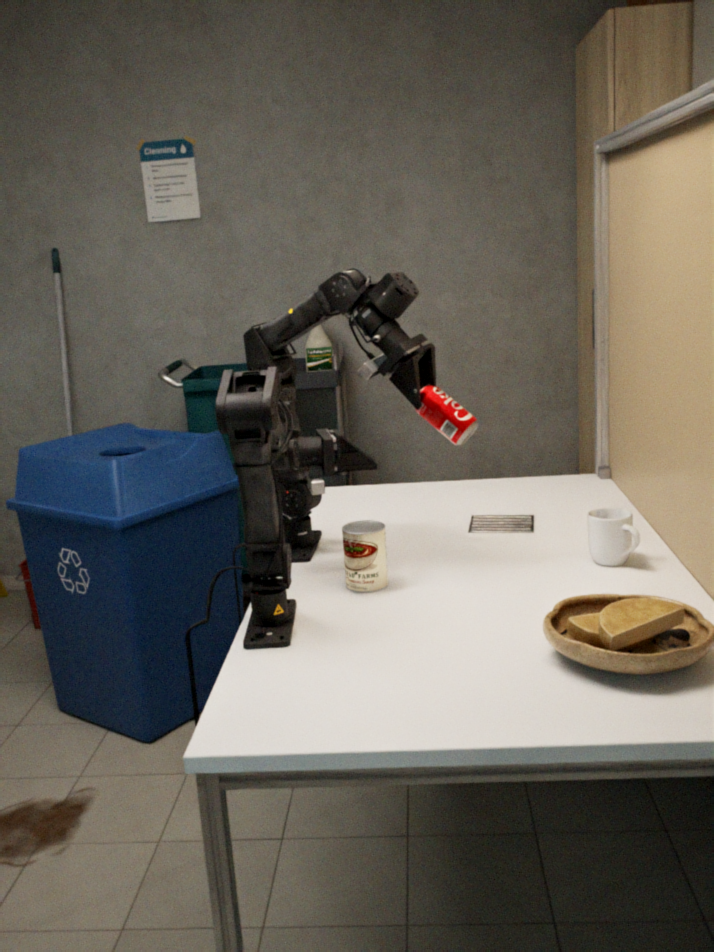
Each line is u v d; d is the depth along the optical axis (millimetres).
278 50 3544
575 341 3747
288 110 3594
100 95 3619
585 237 3453
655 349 1880
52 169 3697
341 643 1509
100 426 3943
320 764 1193
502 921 1959
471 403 3832
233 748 1213
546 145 3573
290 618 1588
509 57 3505
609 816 2283
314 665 1437
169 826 2361
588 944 1880
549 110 3542
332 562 1895
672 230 1716
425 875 2116
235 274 3757
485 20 3478
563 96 3527
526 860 2143
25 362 3894
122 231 3741
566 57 3494
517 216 3643
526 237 3660
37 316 3844
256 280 3759
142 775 2602
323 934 1956
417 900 2038
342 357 3679
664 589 1641
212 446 2830
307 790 2476
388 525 2115
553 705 1267
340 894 2073
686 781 2403
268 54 3549
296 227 3699
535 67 3508
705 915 1937
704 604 1565
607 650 1297
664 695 1274
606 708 1250
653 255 1859
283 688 1369
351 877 2126
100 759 2699
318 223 3691
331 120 3594
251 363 1889
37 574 2854
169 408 3908
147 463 2632
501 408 3830
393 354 1726
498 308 3733
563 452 3861
